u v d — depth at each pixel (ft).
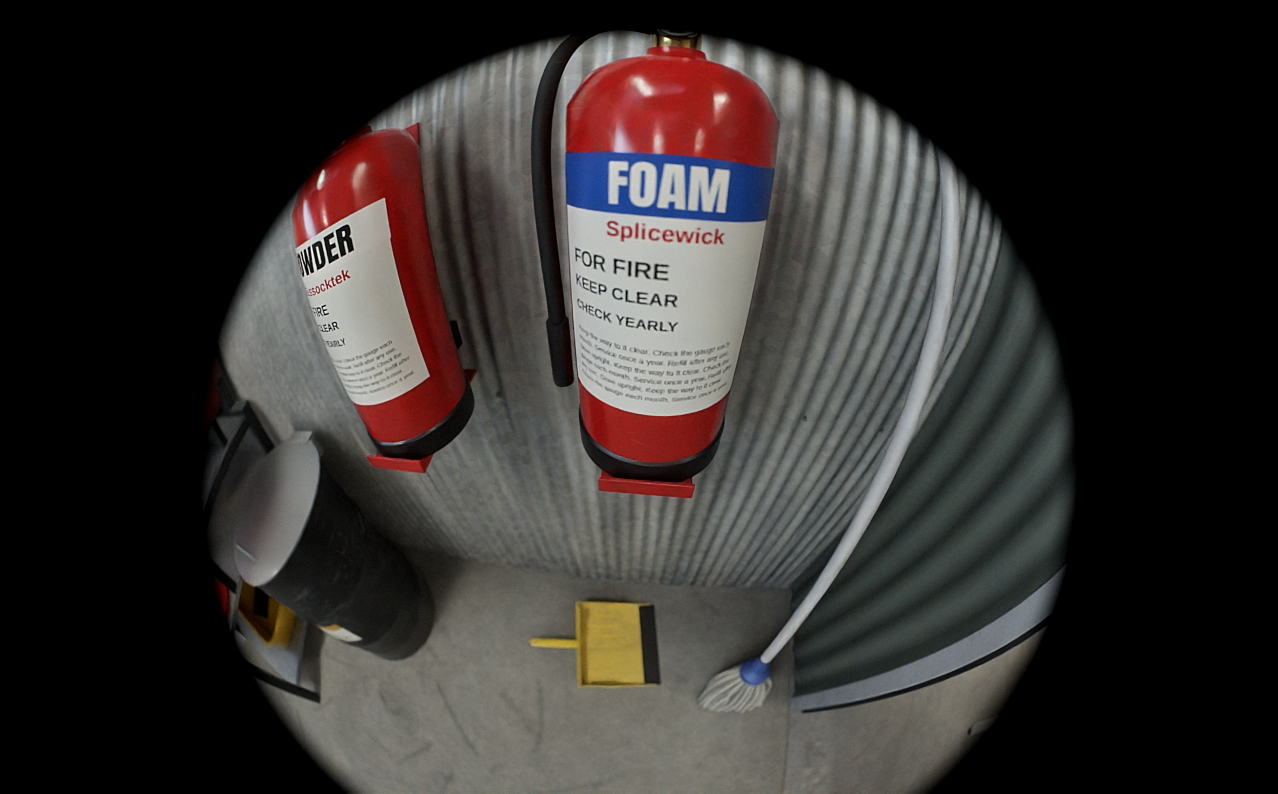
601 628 3.230
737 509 2.349
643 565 3.183
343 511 1.963
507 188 0.942
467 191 0.915
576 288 0.806
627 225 0.597
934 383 1.379
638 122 0.413
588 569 3.366
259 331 1.227
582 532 2.786
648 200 0.544
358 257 0.629
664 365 0.853
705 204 0.545
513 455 2.105
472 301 1.322
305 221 0.426
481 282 1.237
